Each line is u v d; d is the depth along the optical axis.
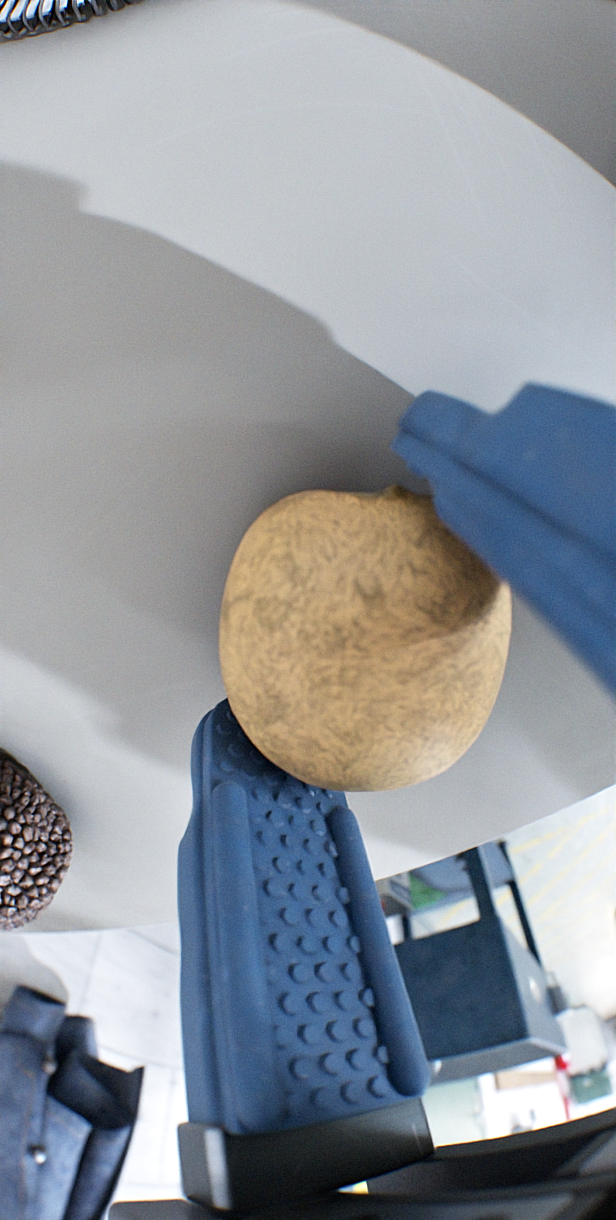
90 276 0.062
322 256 0.063
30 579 0.091
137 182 0.055
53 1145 0.211
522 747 0.117
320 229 0.061
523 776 0.123
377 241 0.062
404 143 0.052
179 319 0.068
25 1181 0.160
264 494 0.083
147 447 0.078
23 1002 0.350
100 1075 0.365
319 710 0.059
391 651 0.056
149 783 0.122
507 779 0.123
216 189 0.056
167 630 0.097
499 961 0.689
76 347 0.069
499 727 0.113
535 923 2.151
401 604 0.055
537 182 0.054
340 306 0.067
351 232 0.061
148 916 0.170
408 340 0.070
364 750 0.060
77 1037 0.398
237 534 0.087
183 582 0.092
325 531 0.058
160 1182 0.336
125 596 0.093
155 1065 0.506
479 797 0.127
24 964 0.451
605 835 1.700
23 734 0.114
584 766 0.123
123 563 0.090
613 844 1.751
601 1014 4.731
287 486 0.083
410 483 0.083
